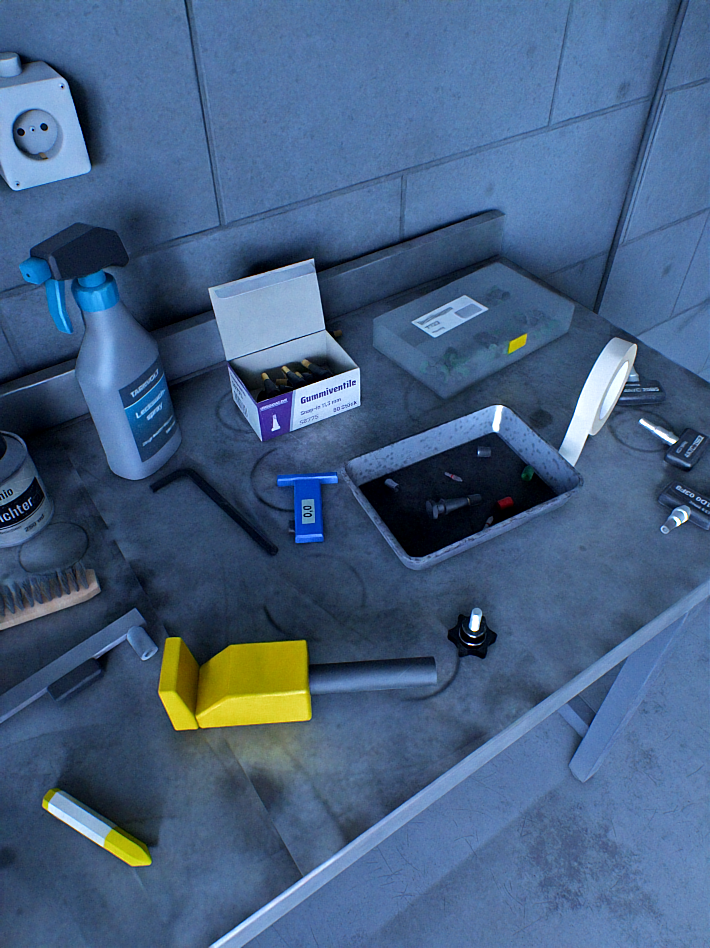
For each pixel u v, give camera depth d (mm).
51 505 670
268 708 507
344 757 510
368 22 725
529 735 1395
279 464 716
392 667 520
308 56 710
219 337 811
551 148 991
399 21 744
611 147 1064
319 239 857
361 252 908
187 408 777
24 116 571
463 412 770
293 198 801
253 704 501
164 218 728
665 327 1532
